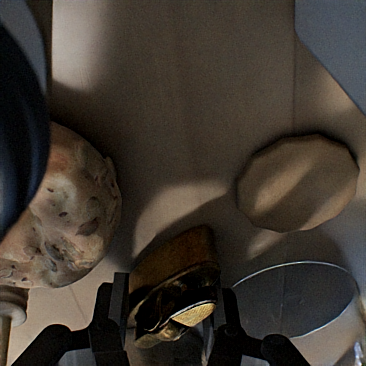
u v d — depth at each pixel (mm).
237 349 209
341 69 146
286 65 197
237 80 200
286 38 189
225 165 228
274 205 235
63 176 189
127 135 214
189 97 204
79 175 192
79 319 299
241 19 183
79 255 210
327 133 220
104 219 209
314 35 157
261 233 260
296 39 189
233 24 184
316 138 215
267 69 197
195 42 188
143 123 210
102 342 208
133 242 257
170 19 181
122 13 178
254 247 266
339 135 221
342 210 253
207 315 232
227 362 195
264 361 212
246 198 231
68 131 195
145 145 218
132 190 234
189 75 197
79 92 198
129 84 198
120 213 221
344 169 223
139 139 215
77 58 188
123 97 201
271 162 218
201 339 323
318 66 198
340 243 270
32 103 84
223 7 179
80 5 174
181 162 225
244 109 209
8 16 85
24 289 256
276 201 233
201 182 234
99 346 206
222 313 232
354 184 232
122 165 224
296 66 197
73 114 205
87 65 191
